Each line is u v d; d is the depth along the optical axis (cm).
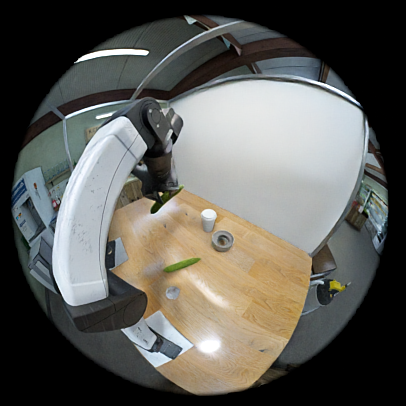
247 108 40.7
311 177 33.9
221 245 56.2
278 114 32.0
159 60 57.6
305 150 31.3
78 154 99.2
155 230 67.3
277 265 44.0
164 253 53.6
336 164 20.8
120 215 78.8
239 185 67.9
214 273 44.9
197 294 36.7
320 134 21.7
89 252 5.9
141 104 7.7
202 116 61.6
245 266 46.6
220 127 57.8
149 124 9.7
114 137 6.8
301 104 20.7
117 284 9.4
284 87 20.8
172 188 27.7
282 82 19.5
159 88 135.7
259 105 35.6
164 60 17.1
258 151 49.5
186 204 92.2
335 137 15.8
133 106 6.9
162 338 18.1
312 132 24.4
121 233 62.8
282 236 57.3
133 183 158.8
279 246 53.8
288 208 49.2
